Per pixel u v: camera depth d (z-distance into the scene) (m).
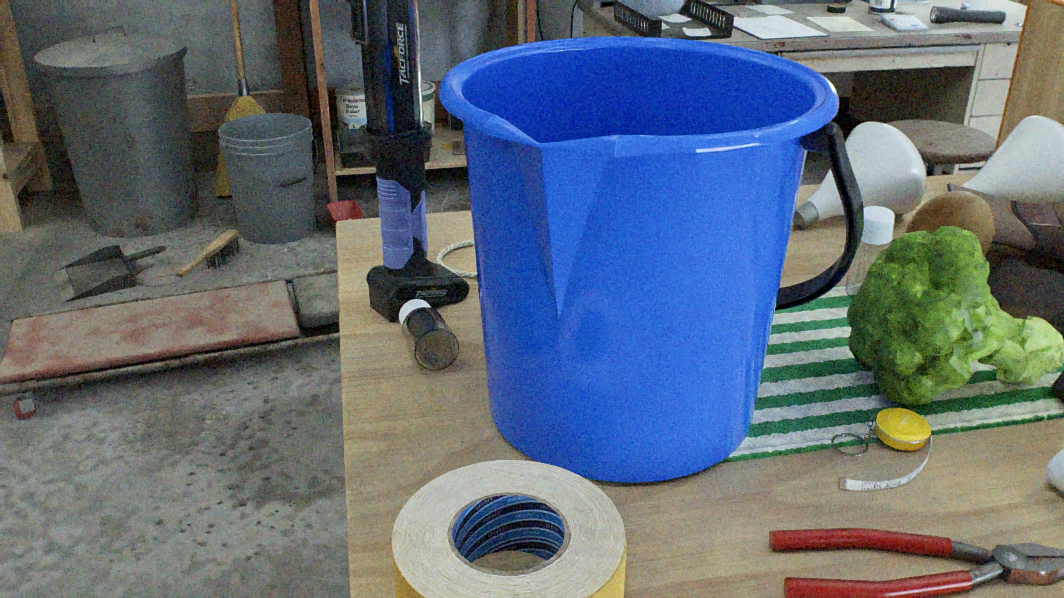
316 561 1.823
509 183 0.600
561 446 0.680
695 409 0.657
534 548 0.620
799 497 0.673
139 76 2.956
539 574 0.541
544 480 0.617
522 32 3.805
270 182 3.033
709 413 0.666
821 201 1.085
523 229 0.609
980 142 2.577
